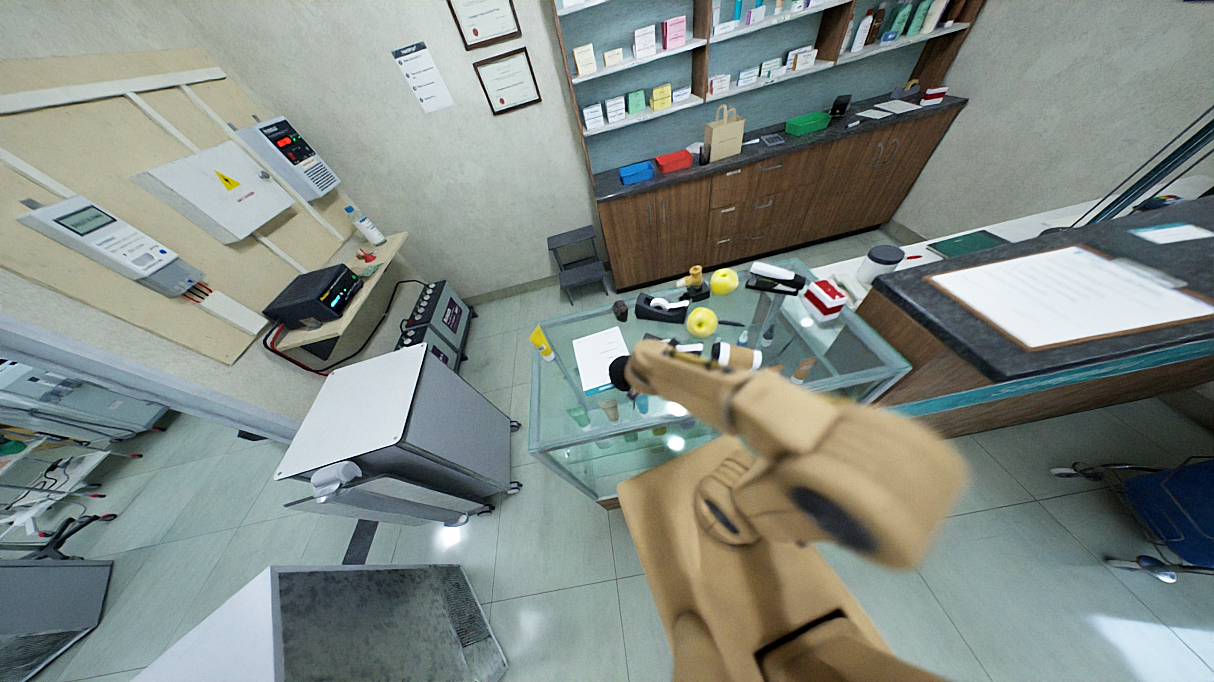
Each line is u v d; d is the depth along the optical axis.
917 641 0.973
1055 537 1.062
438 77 1.552
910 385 0.682
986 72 1.544
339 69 1.478
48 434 2.445
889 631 0.999
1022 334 0.505
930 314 0.570
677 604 0.428
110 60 1.030
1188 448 1.142
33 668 1.442
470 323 2.599
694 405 0.259
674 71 1.660
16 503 2.033
